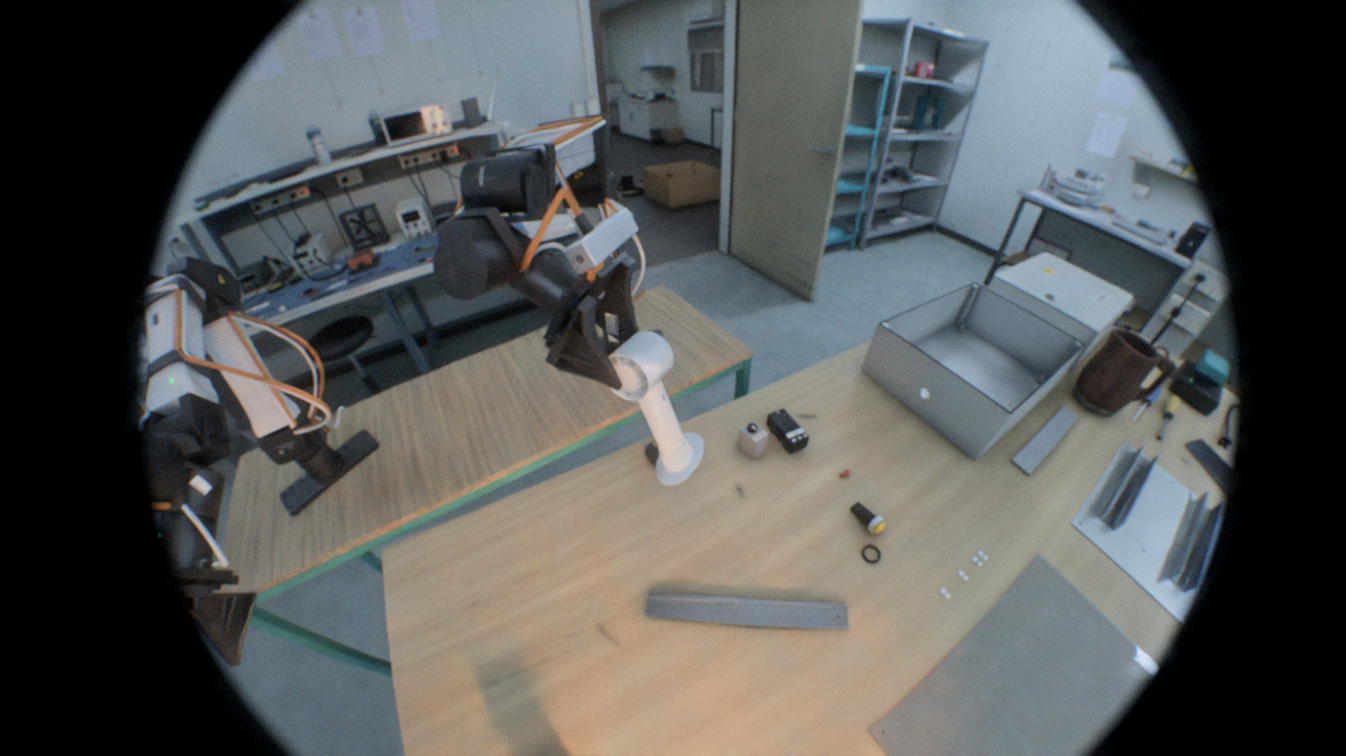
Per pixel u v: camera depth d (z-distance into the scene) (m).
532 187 0.357
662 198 4.138
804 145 2.145
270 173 1.433
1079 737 0.333
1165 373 0.619
